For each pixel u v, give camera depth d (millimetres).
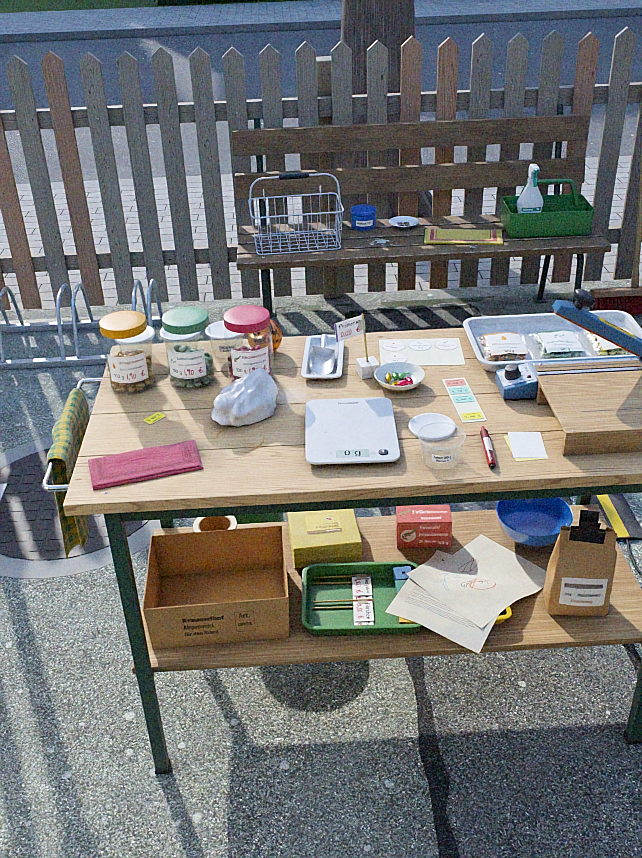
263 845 1848
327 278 4040
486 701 2140
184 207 3772
